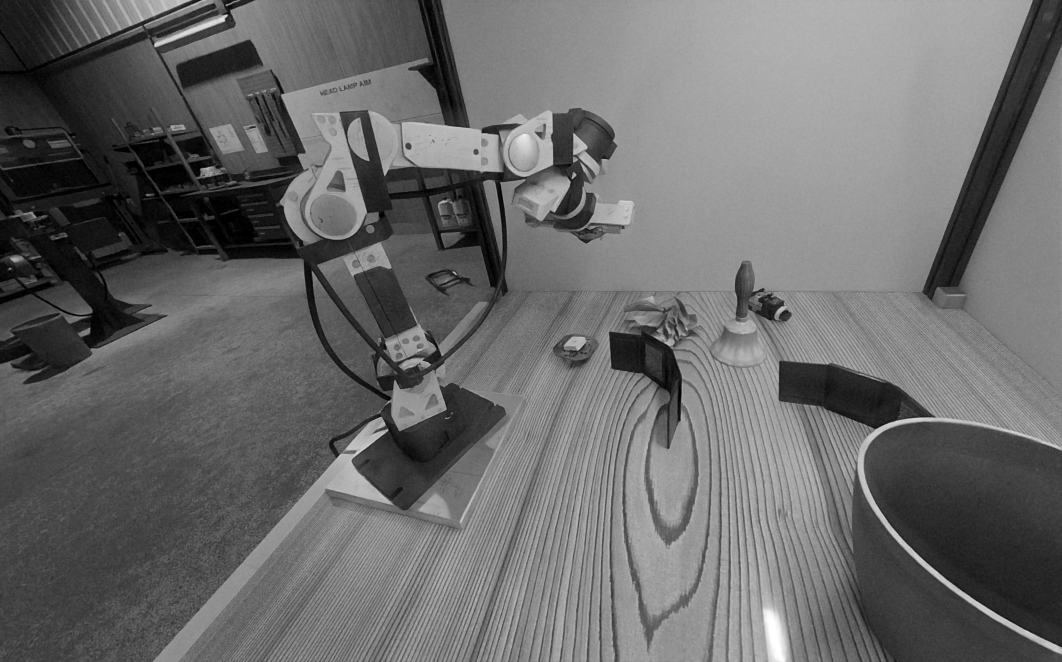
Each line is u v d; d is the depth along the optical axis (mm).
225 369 2437
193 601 1183
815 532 367
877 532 229
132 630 1137
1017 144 519
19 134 4880
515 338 755
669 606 334
